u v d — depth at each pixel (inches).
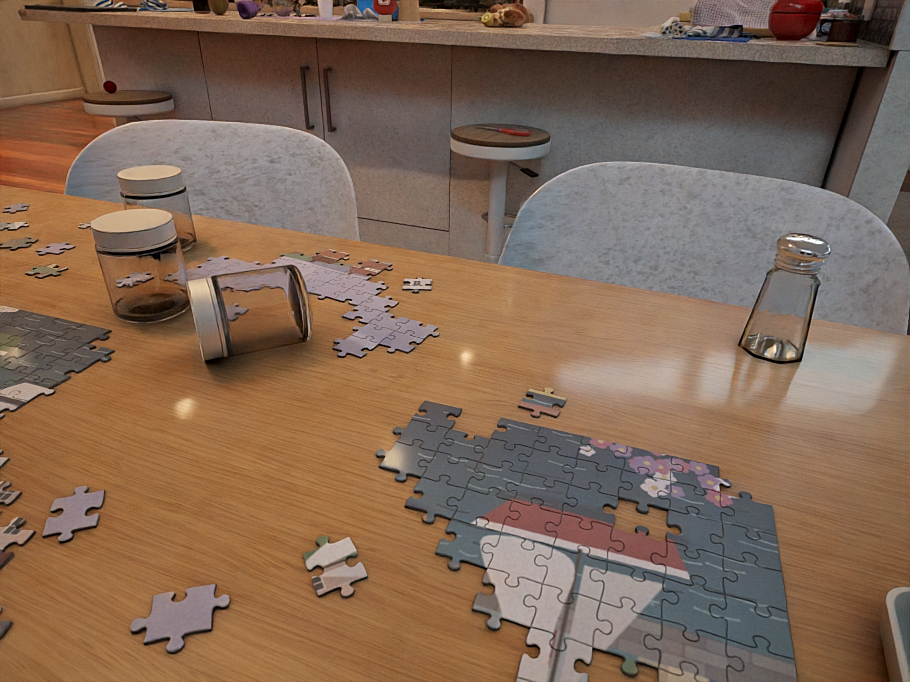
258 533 12.29
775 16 69.09
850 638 10.60
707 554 12.02
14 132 182.72
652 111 79.87
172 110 106.73
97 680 9.62
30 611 10.64
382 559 11.80
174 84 104.13
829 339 20.12
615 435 15.37
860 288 25.08
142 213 19.75
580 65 80.41
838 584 11.58
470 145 75.69
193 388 16.70
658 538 12.45
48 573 11.34
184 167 34.91
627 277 29.57
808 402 16.88
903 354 19.37
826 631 10.70
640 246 29.00
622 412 16.24
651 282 29.16
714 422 15.96
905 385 17.78
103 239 18.37
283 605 10.87
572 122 84.03
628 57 78.01
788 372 18.24
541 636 10.38
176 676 9.70
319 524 12.54
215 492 13.27
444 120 90.29
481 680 9.77
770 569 11.76
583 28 86.99
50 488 13.25
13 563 11.52
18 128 187.92
